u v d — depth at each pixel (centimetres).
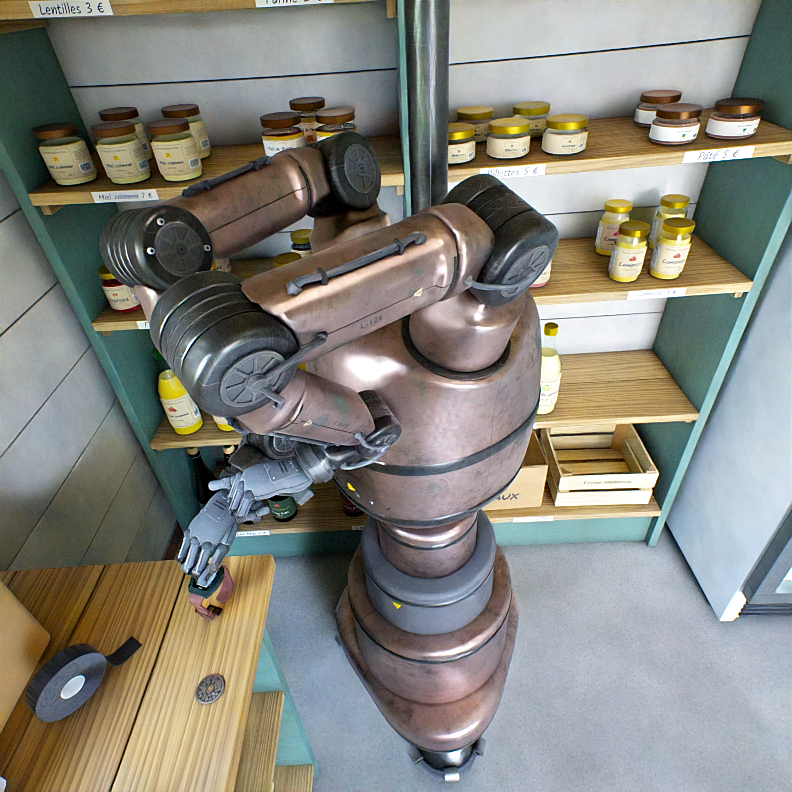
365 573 120.1
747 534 146.3
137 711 70.6
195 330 39.9
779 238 118.3
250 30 120.6
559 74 126.7
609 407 153.4
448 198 57.3
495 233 54.5
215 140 134.2
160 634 78.3
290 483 67.8
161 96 128.3
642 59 125.3
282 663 162.9
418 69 62.9
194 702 70.7
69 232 122.4
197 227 61.4
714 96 130.4
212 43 122.1
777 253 129.1
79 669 69.3
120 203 143.6
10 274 111.8
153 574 86.3
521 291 62.1
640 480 169.7
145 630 78.9
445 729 123.4
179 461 172.0
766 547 140.3
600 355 173.5
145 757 66.3
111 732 68.8
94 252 131.6
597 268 134.9
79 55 123.5
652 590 174.5
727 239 133.1
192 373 39.6
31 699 66.2
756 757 138.9
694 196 144.9
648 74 127.2
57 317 125.3
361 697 154.0
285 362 43.1
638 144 112.3
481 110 119.7
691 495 173.0
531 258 56.5
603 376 164.7
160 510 170.1
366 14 119.1
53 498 120.9
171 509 177.8
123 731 68.7
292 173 72.2
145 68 124.9
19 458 111.0
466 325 62.6
